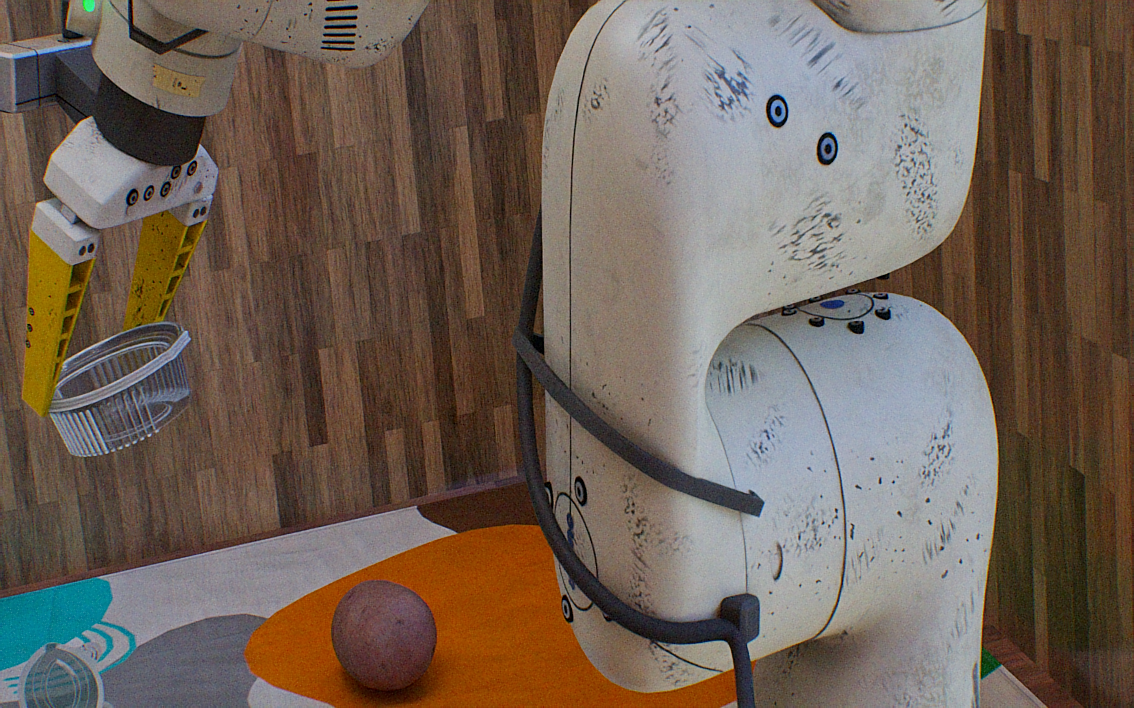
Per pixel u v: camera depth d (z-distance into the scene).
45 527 1.533
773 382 0.601
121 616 1.442
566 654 1.269
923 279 1.271
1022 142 1.097
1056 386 1.092
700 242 0.534
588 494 0.587
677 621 0.578
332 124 1.531
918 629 0.626
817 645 0.654
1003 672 1.161
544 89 1.571
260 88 1.511
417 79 1.542
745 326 0.635
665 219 0.532
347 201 1.546
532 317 0.620
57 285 0.915
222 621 1.405
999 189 1.135
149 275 1.003
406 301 1.575
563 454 0.600
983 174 1.155
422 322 1.582
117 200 0.903
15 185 1.477
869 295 0.648
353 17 0.824
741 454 0.584
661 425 0.553
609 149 0.541
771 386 0.600
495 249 1.586
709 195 0.532
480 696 1.226
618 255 0.546
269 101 1.515
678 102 0.530
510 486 1.601
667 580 0.572
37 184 1.482
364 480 1.594
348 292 1.561
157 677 1.325
